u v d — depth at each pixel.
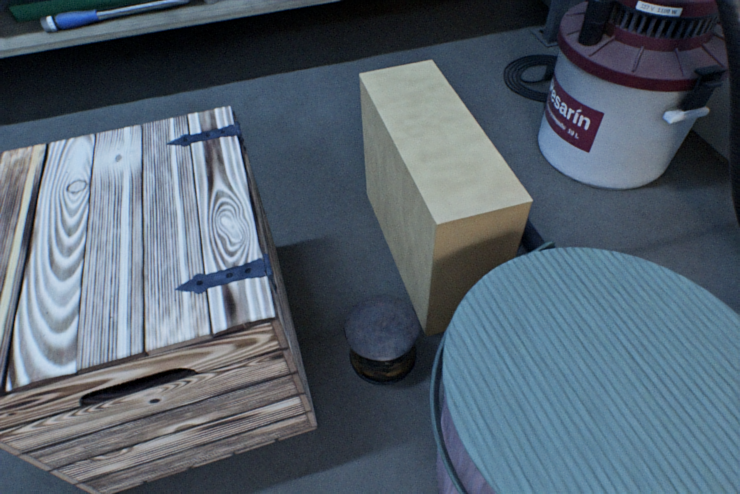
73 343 0.490
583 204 1.047
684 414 0.427
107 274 0.541
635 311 0.496
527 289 0.517
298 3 1.237
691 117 0.894
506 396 0.445
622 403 0.435
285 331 0.558
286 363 0.585
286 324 0.621
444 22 1.576
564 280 0.523
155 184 0.632
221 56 1.492
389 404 0.786
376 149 0.874
